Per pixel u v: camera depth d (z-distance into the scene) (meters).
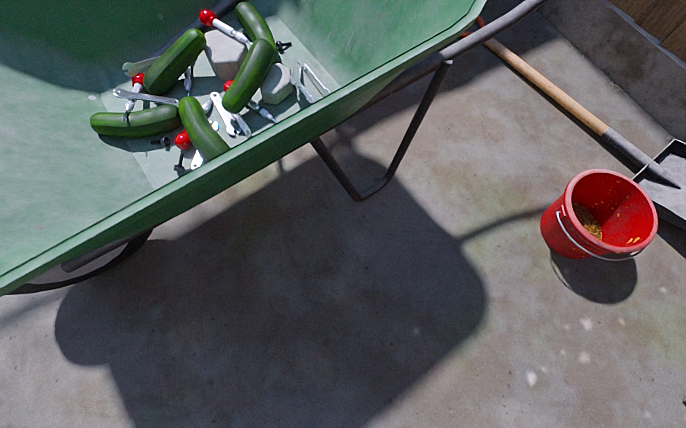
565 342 0.842
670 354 0.838
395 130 1.065
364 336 0.836
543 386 0.804
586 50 1.192
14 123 0.550
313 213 0.954
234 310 0.852
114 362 0.801
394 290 0.880
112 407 0.767
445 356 0.824
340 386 0.794
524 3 0.650
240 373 0.799
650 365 0.827
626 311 0.874
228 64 0.661
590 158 1.044
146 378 0.790
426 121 1.080
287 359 0.813
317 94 0.694
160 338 0.823
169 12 0.710
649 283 0.903
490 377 0.809
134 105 0.625
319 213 0.955
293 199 0.969
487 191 0.993
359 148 1.037
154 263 0.891
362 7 0.642
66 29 0.639
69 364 0.797
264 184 0.984
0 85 0.579
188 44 0.632
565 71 1.173
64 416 0.758
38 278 0.720
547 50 1.207
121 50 0.696
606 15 1.090
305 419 0.767
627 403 0.795
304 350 0.821
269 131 0.375
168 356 0.809
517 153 1.044
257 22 0.703
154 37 0.714
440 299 0.874
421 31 0.561
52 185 0.519
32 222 0.468
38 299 0.850
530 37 1.229
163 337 0.824
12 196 0.476
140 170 0.617
